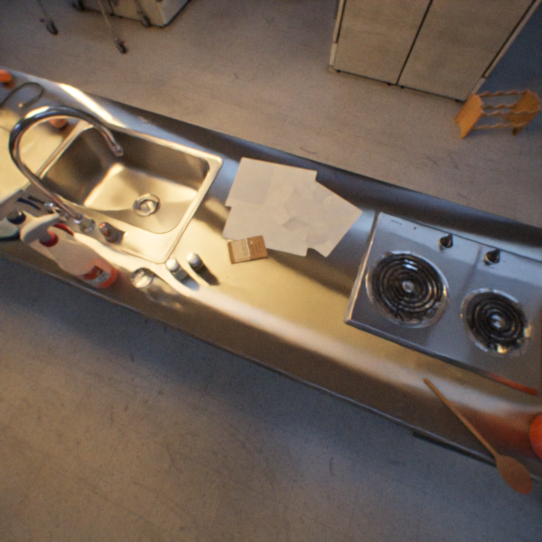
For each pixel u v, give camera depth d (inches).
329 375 30.12
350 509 54.55
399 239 35.64
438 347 30.64
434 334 31.17
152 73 102.86
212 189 39.35
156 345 66.45
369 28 87.34
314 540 52.83
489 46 80.58
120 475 56.83
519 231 36.54
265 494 55.52
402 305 31.92
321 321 32.30
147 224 45.86
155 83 100.82
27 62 105.62
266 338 31.62
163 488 55.98
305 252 35.55
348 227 36.90
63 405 61.72
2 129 43.87
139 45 109.04
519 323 32.09
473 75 87.85
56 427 60.12
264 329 32.00
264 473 56.83
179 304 33.16
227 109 95.70
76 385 63.24
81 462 57.71
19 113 45.16
